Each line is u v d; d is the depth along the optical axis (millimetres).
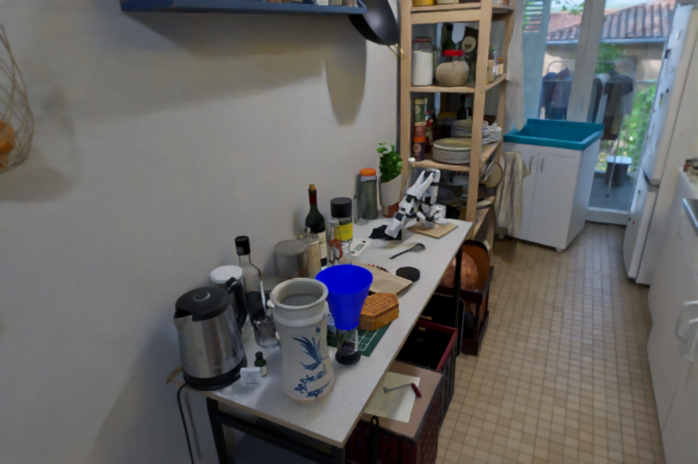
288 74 1460
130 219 1003
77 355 935
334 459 1059
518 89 2744
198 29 1099
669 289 1976
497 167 2871
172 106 1062
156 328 1116
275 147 1454
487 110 3869
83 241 911
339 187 1906
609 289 2868
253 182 1378
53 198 845
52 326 879
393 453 1457
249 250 1296
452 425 1940
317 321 973
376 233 1916
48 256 852
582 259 3244
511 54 2661
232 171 1285
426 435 1556
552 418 1952
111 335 1002
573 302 2754
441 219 1979
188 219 1159
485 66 2088
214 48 1155
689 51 2335
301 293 1060
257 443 1426
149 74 993
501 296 2846
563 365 2250
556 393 2082
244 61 1263
